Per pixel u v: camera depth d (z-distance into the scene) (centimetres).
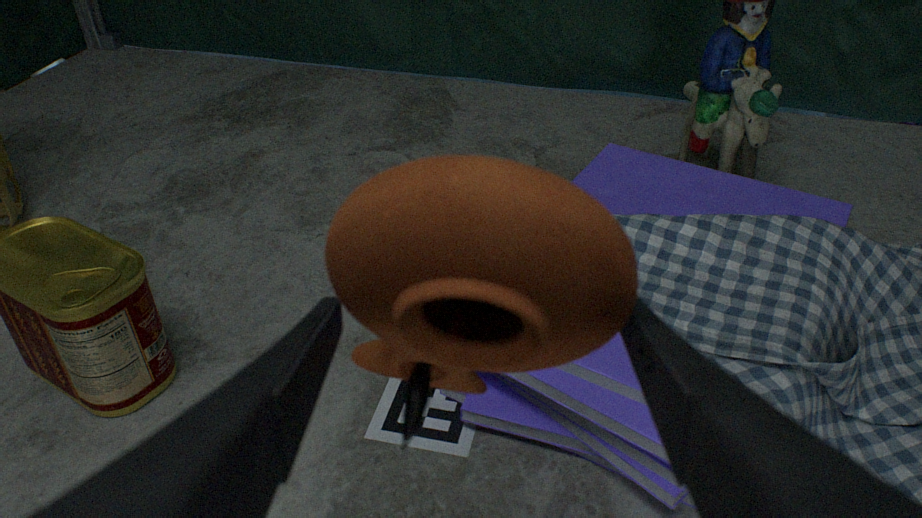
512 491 36.7
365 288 15.2
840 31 67.9
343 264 15.0
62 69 83.4
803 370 34.8
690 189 48.2
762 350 34.7
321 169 63.9
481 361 16.4
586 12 72.8
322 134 69.4
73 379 39.4
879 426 39.1
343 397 41.9
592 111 73.2
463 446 39.0
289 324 47.1
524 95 76.5
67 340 37.1
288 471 12.8
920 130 69.2
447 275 14.1
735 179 49.2
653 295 38.8
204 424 10.8
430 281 14.3
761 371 34.1
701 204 46.7
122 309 37.9
